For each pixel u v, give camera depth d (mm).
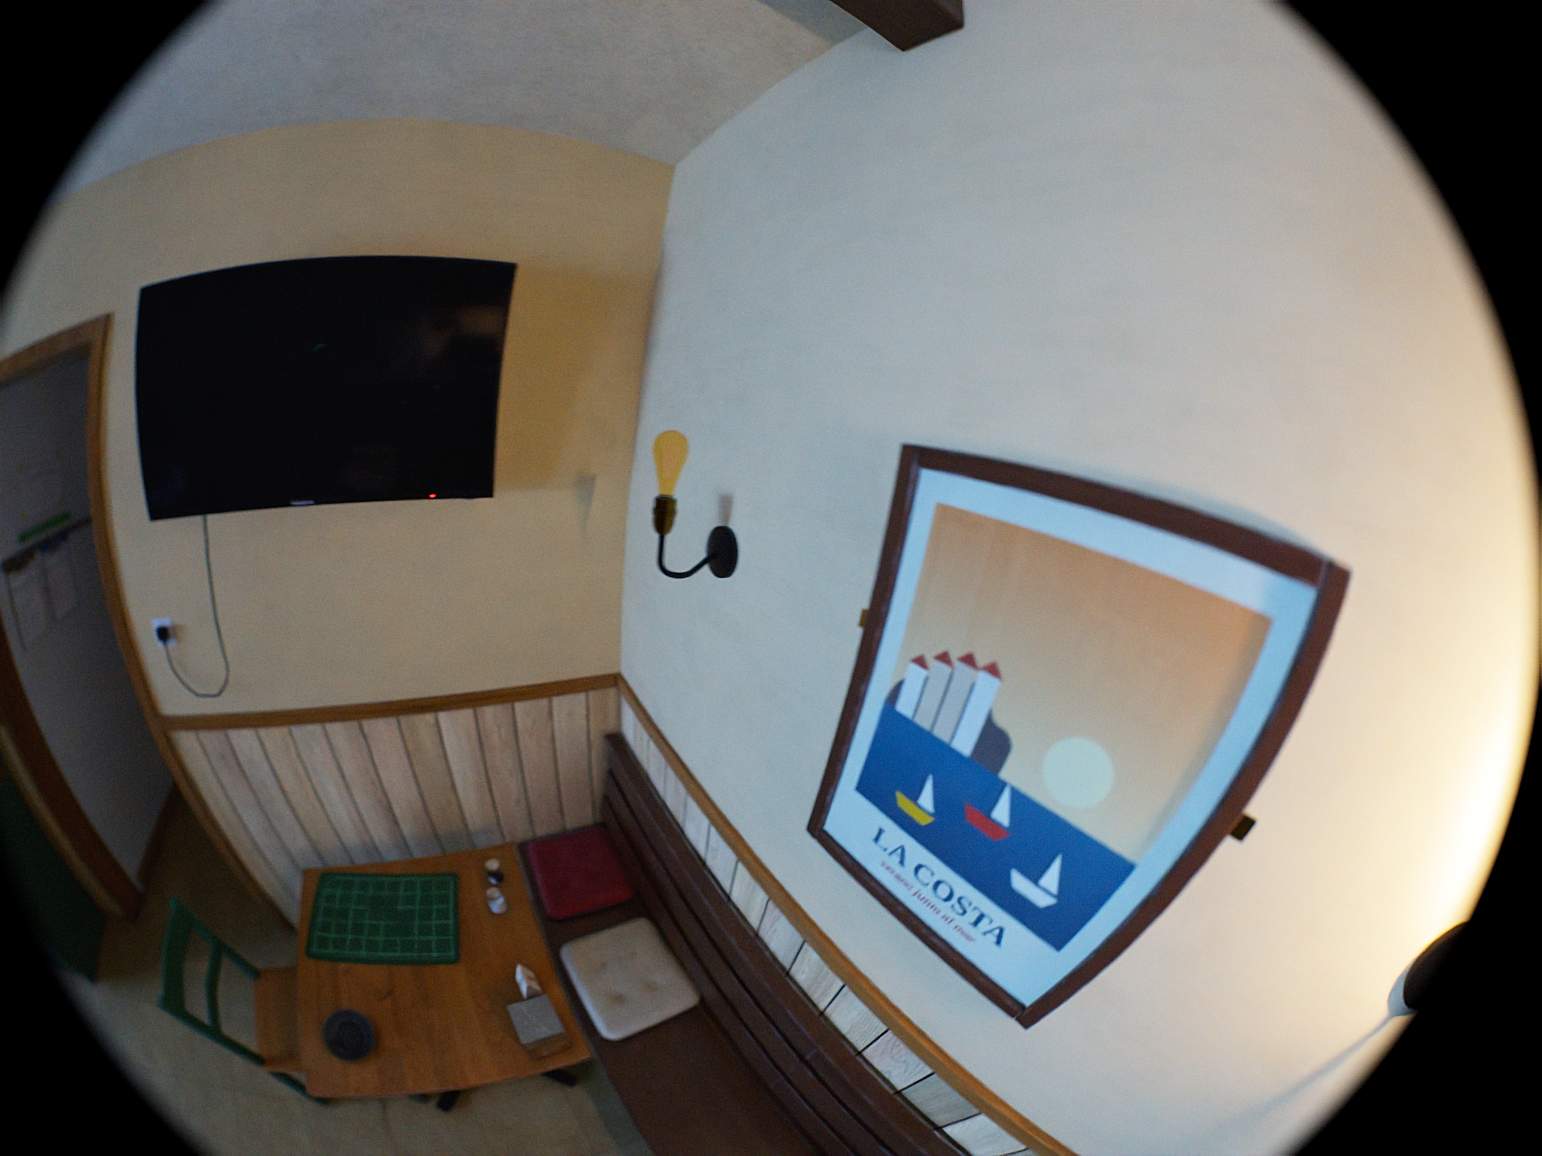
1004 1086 321
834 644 627
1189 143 149
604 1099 814
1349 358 107
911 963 499
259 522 716
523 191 800
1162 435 268
